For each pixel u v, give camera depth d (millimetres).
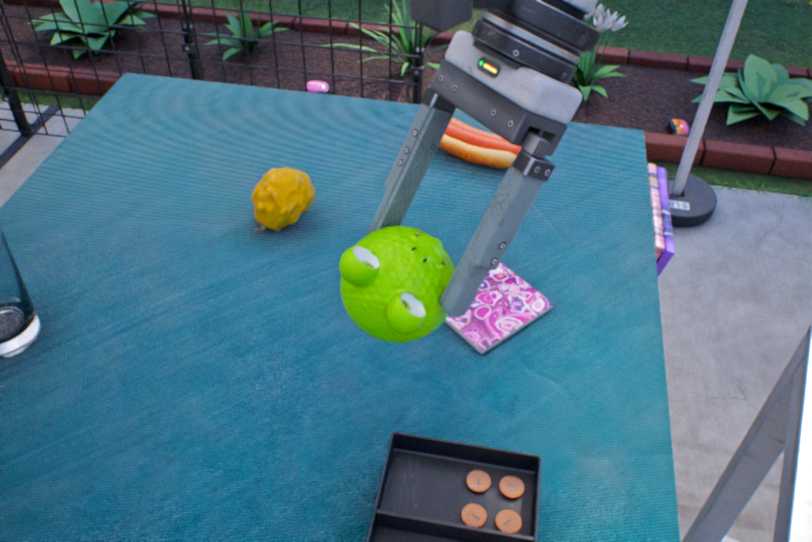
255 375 700
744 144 2210
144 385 689
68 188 903
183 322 747
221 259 816
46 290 777
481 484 578
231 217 868
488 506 568
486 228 426
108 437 648
